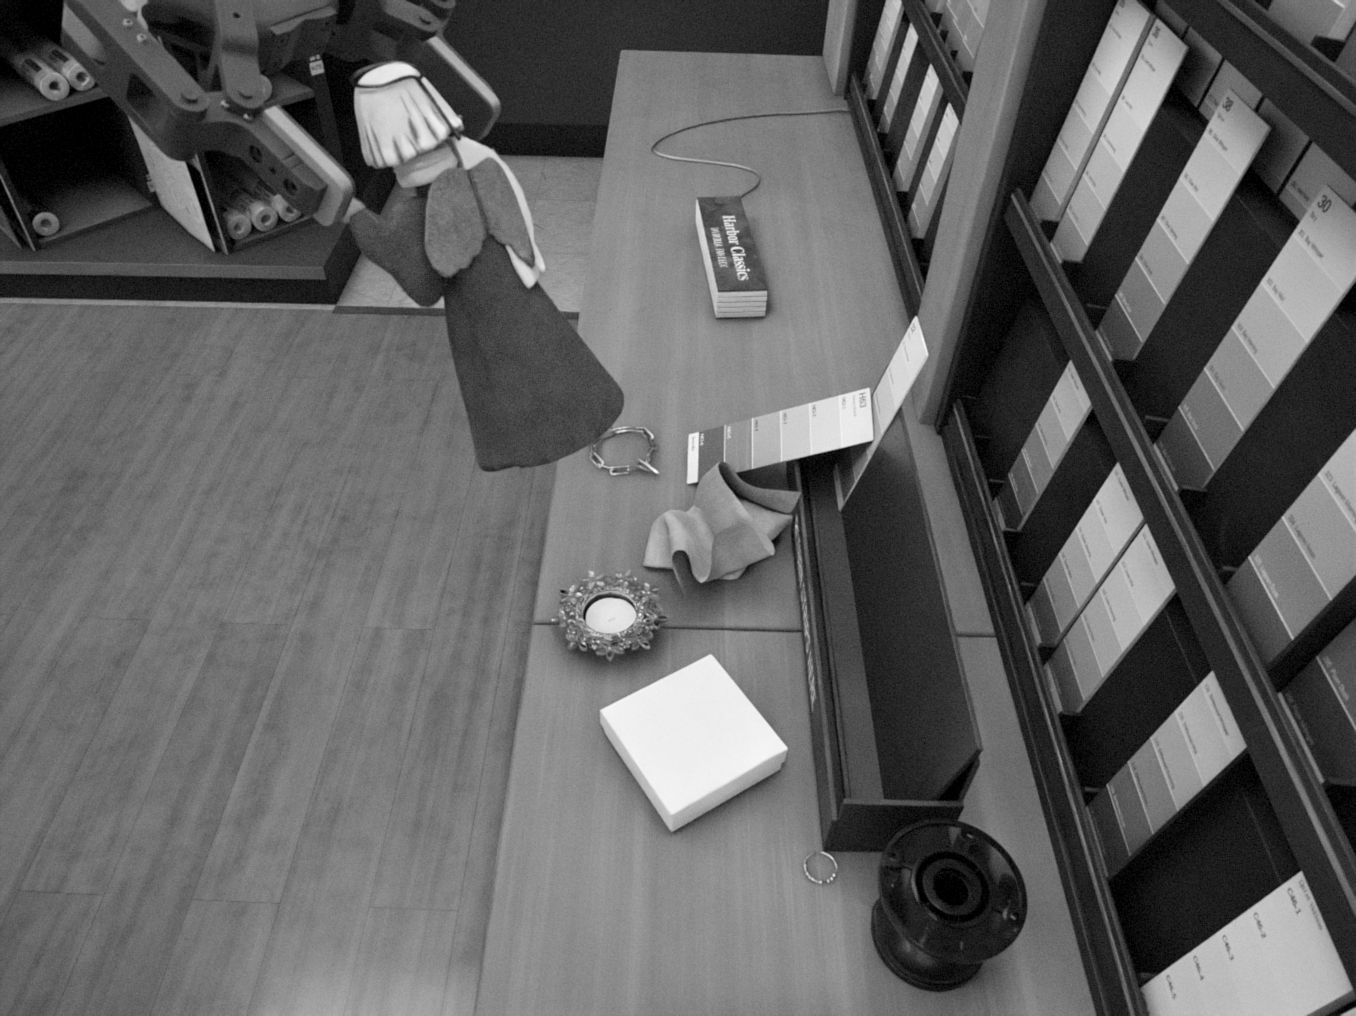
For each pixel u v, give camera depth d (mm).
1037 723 645
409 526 1894
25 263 2339
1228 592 447
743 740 631
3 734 1540
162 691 1608
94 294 2429
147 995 1265
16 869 1382
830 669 691
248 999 1267
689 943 562
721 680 665
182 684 1619
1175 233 538
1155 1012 498
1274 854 448
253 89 321
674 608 742
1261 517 444
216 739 1546
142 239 2423
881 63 1312
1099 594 618
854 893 586
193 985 1277
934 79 1066
